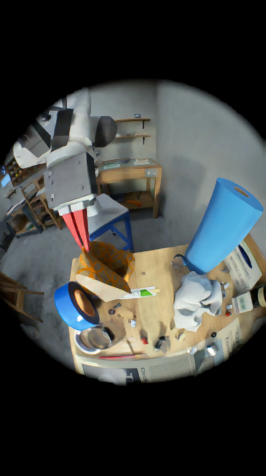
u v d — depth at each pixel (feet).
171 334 0.608
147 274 1.054
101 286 0.717
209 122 0.962
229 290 0.794
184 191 3.027
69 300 0.485
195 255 0.895
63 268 3.813
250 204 0.339
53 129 0.171
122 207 2.825
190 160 2.220
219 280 0.909
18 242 4.712
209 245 0.698
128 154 4.710
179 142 2.365
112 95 1.773
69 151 0.284
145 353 0.482
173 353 0.452
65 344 1.514
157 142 4.105
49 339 1.389
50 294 2.865
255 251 0.827
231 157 0.980
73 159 0.327
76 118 0.207
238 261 0.809
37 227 4.921
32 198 4.264
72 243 4.775
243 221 0.405
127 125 3.380
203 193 2.123
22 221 5.004
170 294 0.894
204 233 0.727
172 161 3.271
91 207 2.498
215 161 1.398
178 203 3.636
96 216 2.624
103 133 0.517
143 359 0.431
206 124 1.067
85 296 0.770
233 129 0.605
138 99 2.164
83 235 0.501
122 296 0.877
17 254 3.944
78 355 0.369
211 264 0.791
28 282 2.914
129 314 0.774
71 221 0.461
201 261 0.843
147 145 4.412
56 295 0.500
